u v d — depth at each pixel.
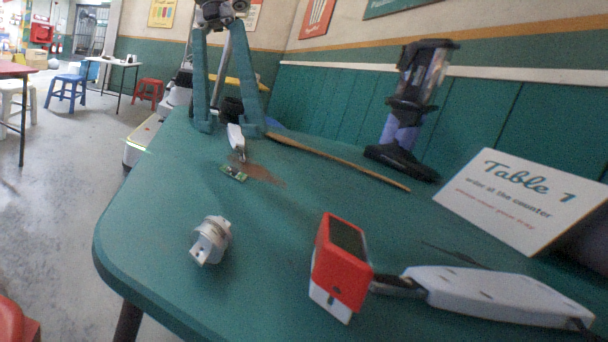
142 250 0.178
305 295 0.159
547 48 0.460
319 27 1.534
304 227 0.228
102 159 1.297
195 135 0.452
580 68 0.413
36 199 0.912
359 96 0.972
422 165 0.394
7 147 1.293
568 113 0.408
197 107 0.379
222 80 1.223
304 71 1.608
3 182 0.989
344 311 0.144
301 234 0.218
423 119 0.395
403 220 0.261
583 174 0.377
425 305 0.163
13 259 0.659
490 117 0.516
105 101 2.628
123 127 1.856
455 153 0.568
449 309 0.161
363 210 0.271
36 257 0.674
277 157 0.396
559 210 0.225
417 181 0.372
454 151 0.571
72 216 0.849
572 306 0.163
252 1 2.333
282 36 2.225
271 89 2.284
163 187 0.265
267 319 0.141
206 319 0.137
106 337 0.511
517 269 0.209
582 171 0.379
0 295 0.298
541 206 0.235
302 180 0.325
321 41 1.479
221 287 0.157
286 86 1.902
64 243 0.732
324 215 0.184
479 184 0.284
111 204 0.225
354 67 1.042
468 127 0.554
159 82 2.552
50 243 0.726
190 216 0.223
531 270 0.210
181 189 0.265
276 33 2.249
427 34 0.734
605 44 0.392
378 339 0.138
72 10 6.772
